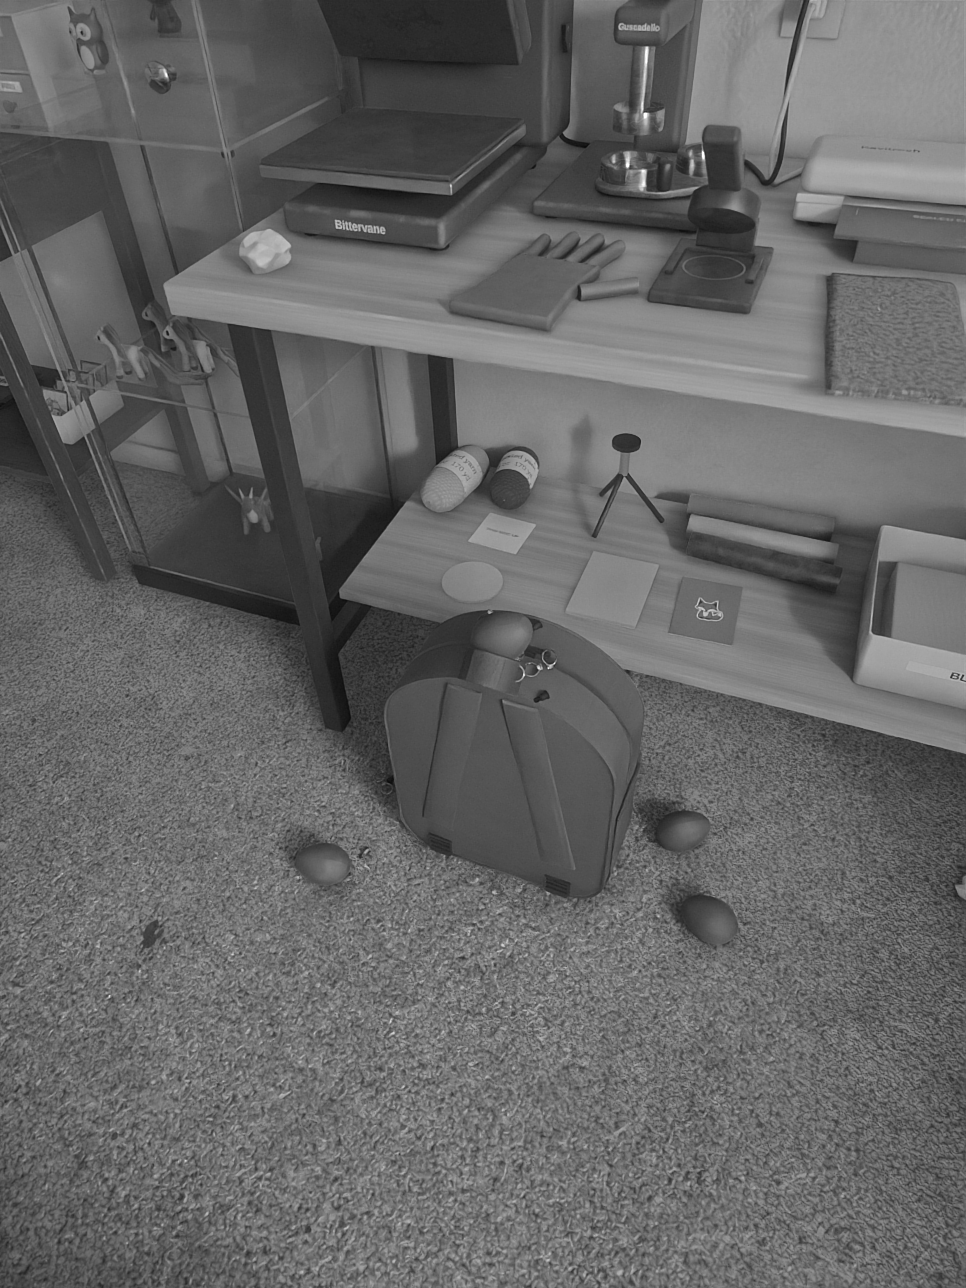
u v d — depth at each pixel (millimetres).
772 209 1034
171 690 1549
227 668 1584
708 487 1562
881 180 932
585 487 1612
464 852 1270
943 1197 963
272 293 902
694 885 1245
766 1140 1009
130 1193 990
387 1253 942
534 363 830
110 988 1162
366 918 1224
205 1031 1118
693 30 1019
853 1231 943
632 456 1578
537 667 1008
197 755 1442
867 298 832
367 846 1307
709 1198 969
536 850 1179
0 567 1816
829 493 1484
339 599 1662
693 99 1176
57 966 1187
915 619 1243
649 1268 925
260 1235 957
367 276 927
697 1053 1080
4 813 1370
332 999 1143
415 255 965
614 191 1010
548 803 1088
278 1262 939
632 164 1043
